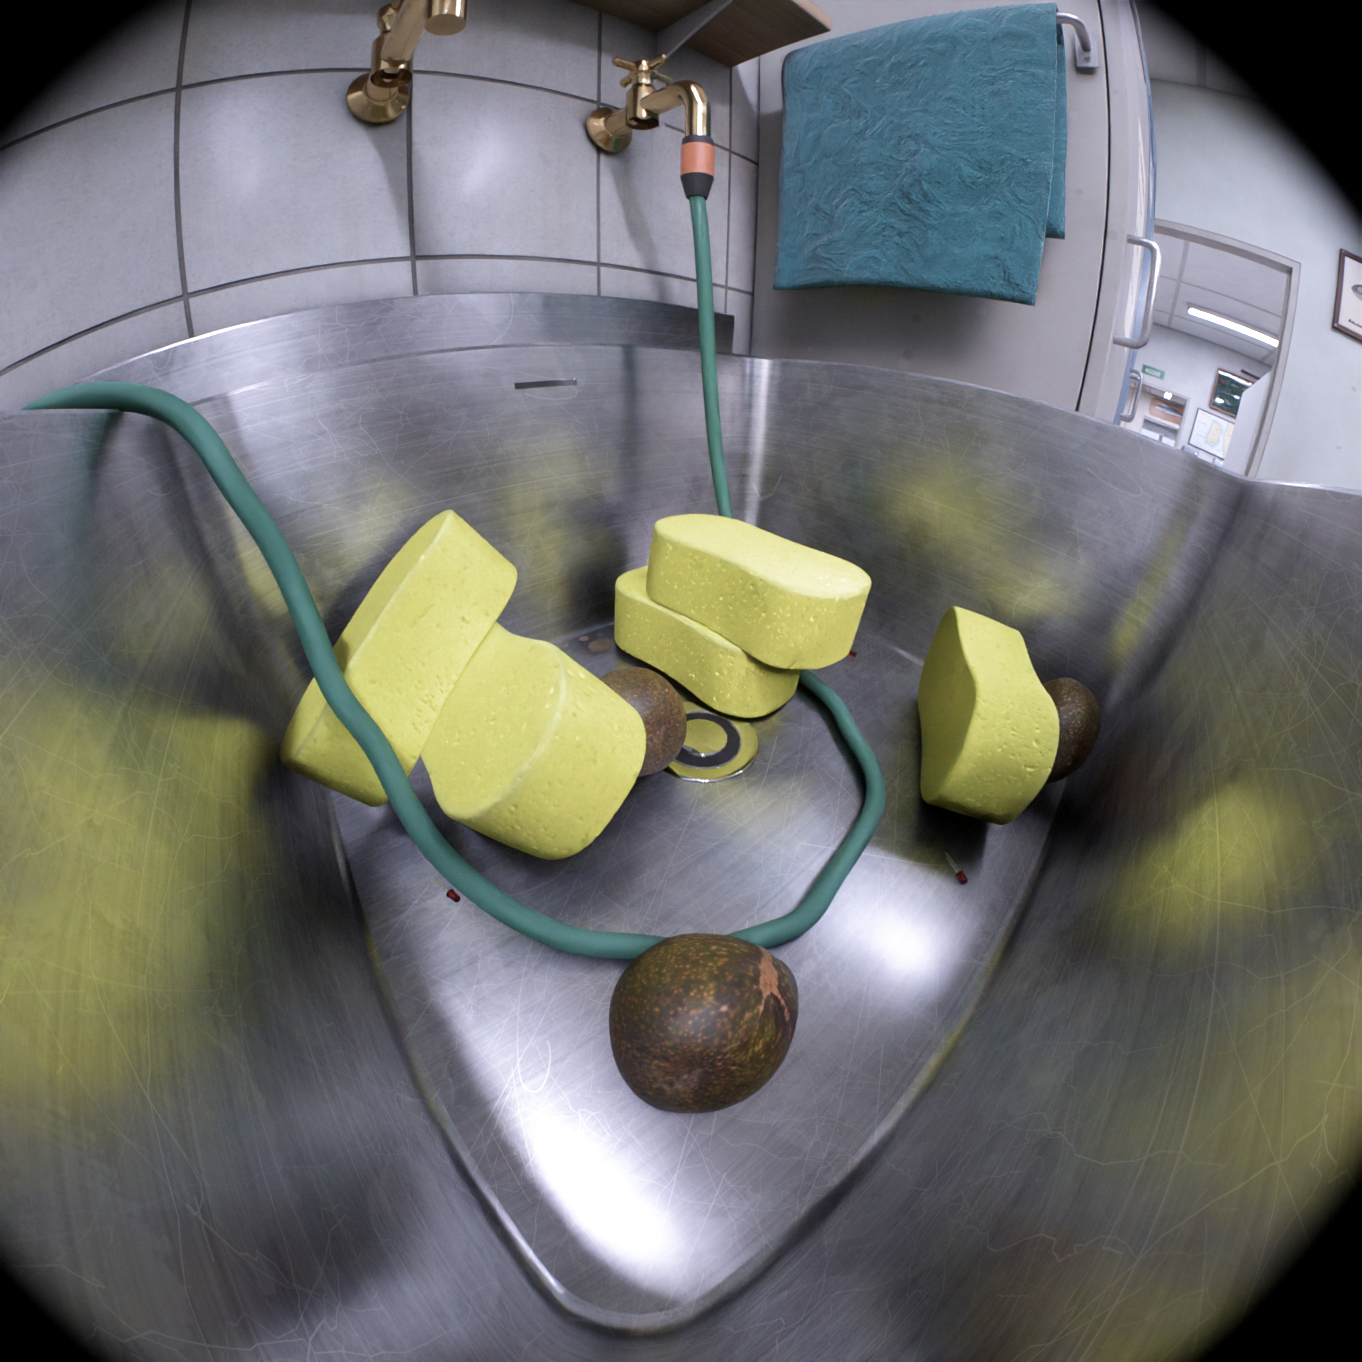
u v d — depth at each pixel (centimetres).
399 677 23.7
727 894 25.3
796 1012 16.0
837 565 32.8
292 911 15.3
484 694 23.7
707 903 24.9
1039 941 17.1
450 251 29.1
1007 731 23.3
